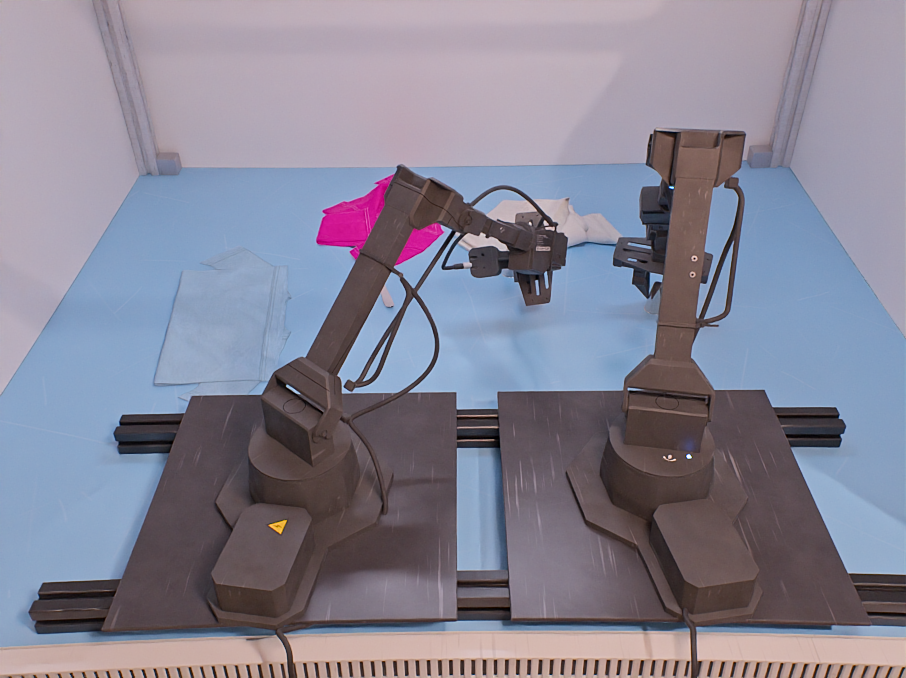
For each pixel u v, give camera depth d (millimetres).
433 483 1153
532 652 1015
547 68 1857
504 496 1133
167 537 1091
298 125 1928
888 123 1522
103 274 1643
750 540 1077
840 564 1051
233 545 1009
